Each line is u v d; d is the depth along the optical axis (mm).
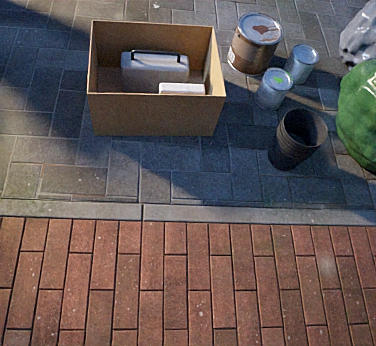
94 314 917
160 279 985
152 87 1245
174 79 1214
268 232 1100
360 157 1239
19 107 1185
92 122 1105
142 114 1092
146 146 1184
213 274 1012
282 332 963
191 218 1085
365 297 1043
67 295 929
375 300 1043
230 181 1167
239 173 1187
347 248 1112
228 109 1311
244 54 1326
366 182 1248
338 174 1245
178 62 1187
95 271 968
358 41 1350
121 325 914
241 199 1142
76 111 1211
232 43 1365
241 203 1135
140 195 1098
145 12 1502
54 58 1309
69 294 931
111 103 1030
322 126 1098
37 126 1160
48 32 1368
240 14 1589
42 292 923
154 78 1204
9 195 1035
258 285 1016
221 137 1247
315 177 1228
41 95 1221
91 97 997
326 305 1016
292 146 1063
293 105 1370
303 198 1177
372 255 1118
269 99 1285
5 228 988
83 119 1200
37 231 998
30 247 974
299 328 974
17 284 923
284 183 1195
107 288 952
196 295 978
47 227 1009
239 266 1034
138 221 1060
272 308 990
